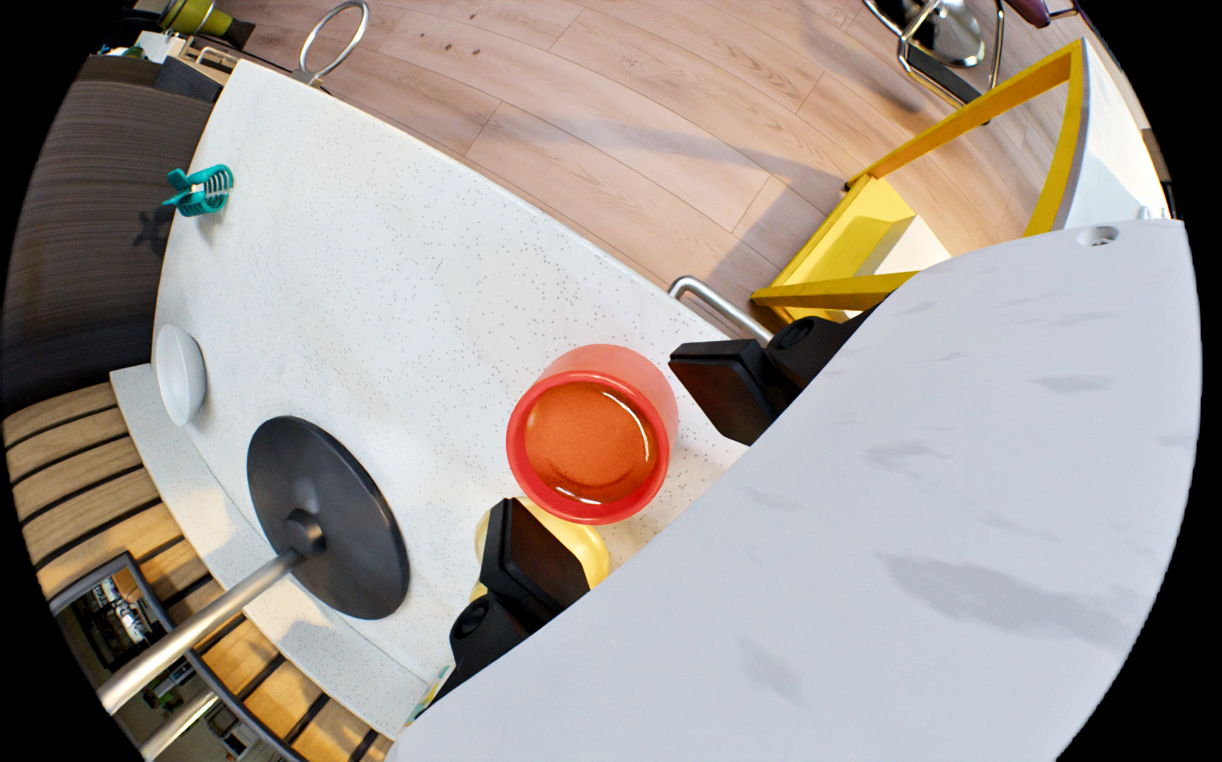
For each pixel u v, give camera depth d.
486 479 0.210
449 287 0.194
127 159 0.138
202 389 0.240
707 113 0.855
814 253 0.742
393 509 0.226
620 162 0.913
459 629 0.059
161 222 0.223
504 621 0.051
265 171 0.204
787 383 0.067
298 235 0.206
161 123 0.157
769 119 0.831
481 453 0.207
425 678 0.262
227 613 0.143
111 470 0.165
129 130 0.121
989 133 0.685
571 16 0.849
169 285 0.248
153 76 0.220
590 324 0.186
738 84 0.825
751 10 0.767
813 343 0.060
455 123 0.956
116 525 0.140
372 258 0.199
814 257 0.743
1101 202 0.092
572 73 0.885
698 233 0.915
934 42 0.635
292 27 0.969
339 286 0.206
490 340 0.195
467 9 0.881
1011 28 0.505
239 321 0.228
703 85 0.841
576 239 0.180
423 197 0.188
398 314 0.202
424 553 0.229
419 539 0.227
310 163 0.196
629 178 0.917
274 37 0.989
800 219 0.867
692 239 0.920
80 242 0.117
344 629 0.257
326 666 0.214
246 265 0.219
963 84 0.522
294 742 0.139
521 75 0.905
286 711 0.159
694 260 0.928
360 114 0.186
